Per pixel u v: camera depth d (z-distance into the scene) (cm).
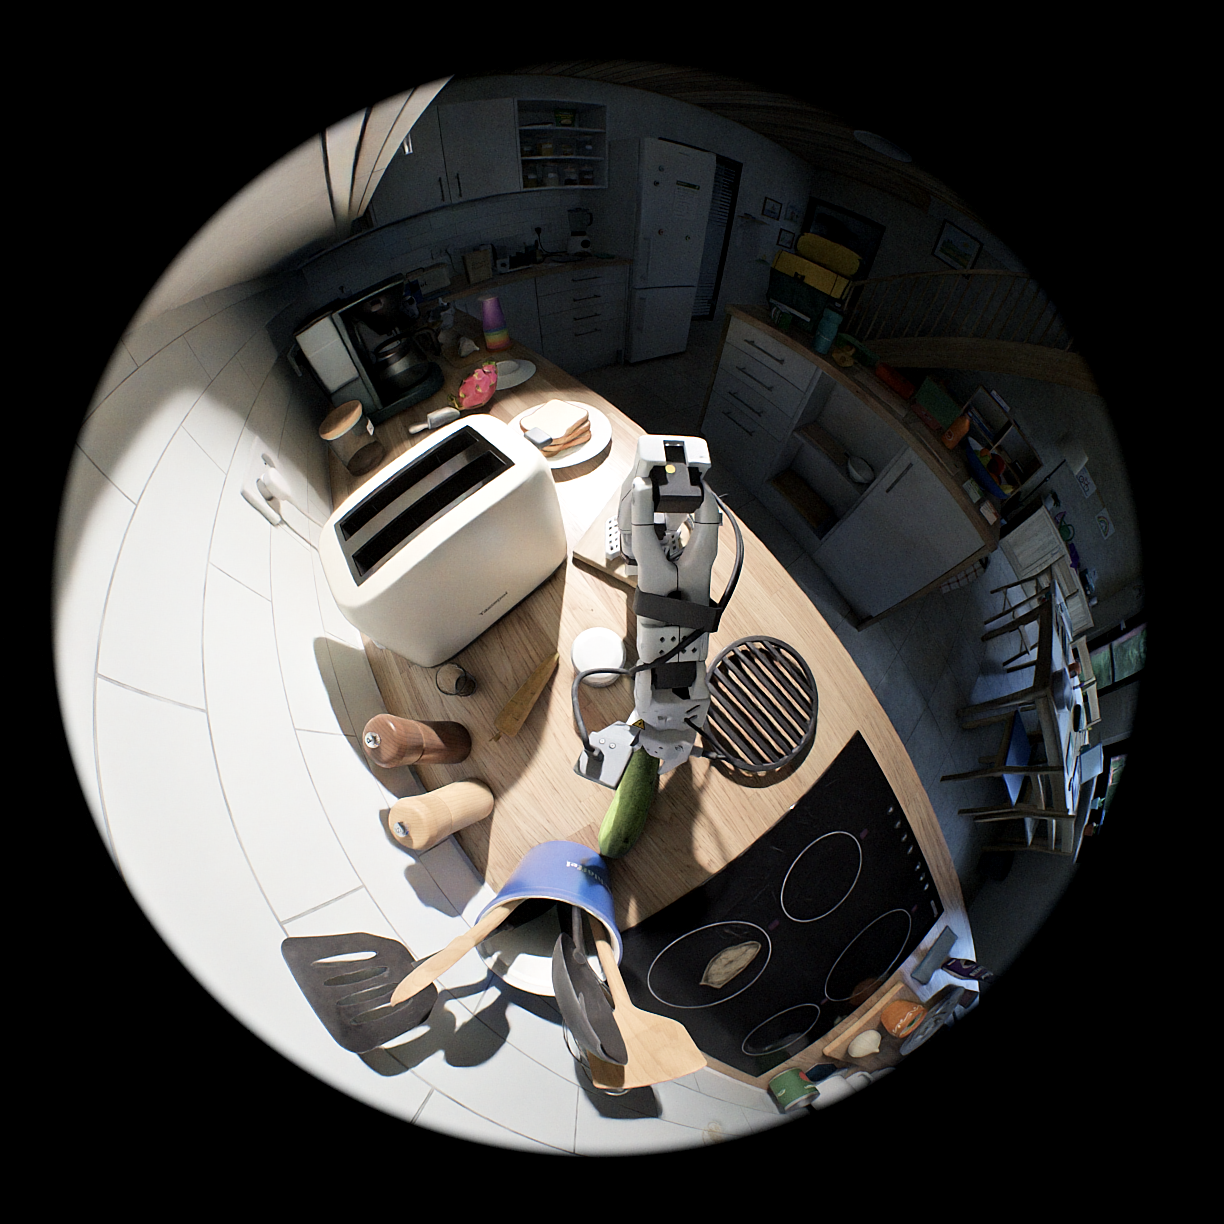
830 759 36.7
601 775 23.1
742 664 42.1
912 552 91.2
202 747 9.1
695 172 70.9
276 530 29.9
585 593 45.8
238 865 6.7
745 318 92.7
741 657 40.7
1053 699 45.0
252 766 13.0
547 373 66.9
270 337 32.8
